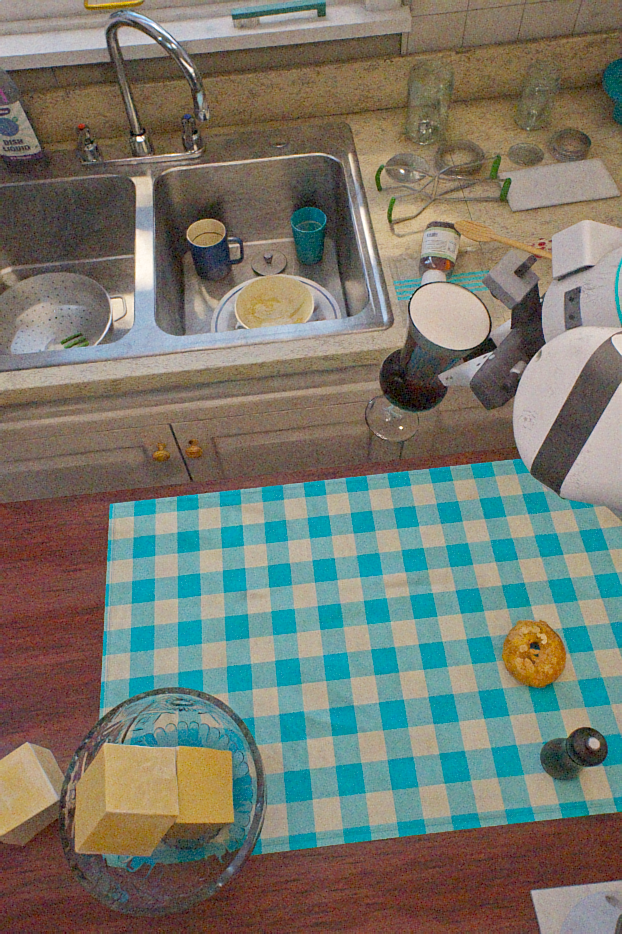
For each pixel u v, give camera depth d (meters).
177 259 1.467
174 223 1.442
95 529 1.135
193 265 1.498
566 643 1.017
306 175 1.405
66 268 1.505
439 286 0.697
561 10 1.320
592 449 0.371
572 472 0.384
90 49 1.243
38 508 1.157
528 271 0.592
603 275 0.507
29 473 1.390
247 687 1.001
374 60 1.346
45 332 1.387
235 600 1.066
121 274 1.491
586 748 0.819
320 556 1.097
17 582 1.094
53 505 1.159
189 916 0.868
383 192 1.310
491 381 0.601
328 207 1.461
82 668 1.023
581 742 0.823
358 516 1.129
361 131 1.401
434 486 1.152
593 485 0.372
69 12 1.272
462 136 1.382
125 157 1.359
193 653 1.028
